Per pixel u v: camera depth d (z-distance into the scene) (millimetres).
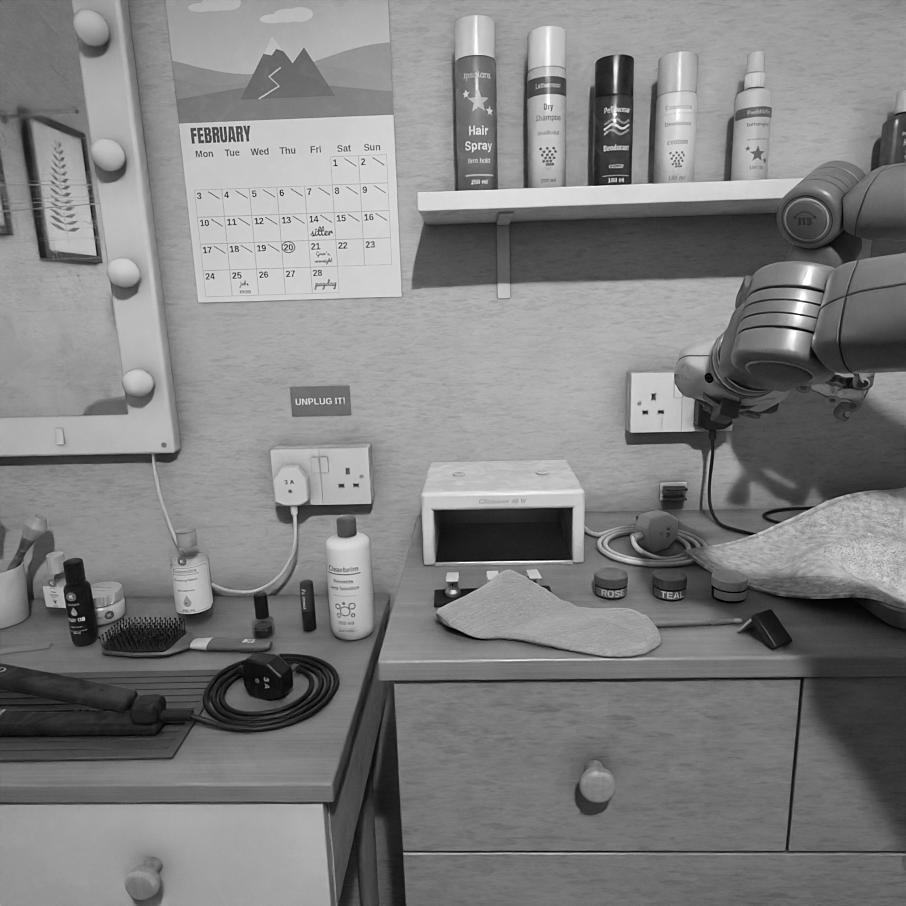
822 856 661
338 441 1037
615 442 1023
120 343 985
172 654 910
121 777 673
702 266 964
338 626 926
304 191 957
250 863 685
